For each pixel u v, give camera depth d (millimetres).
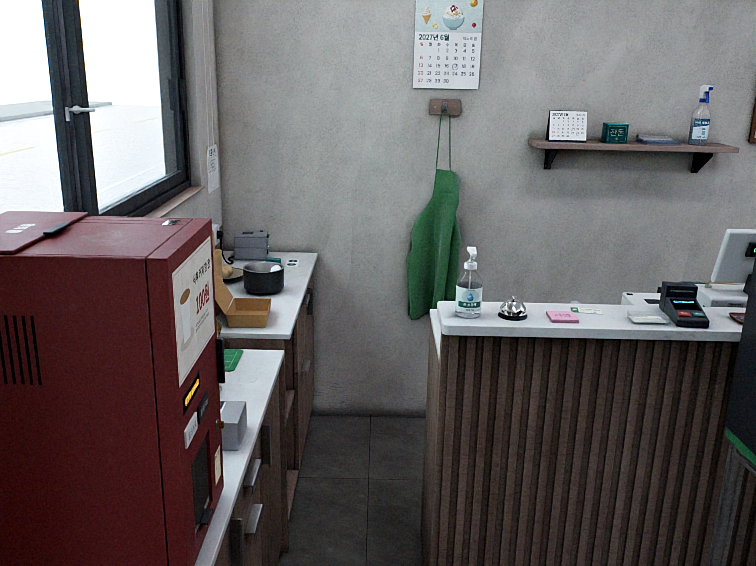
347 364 3743
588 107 3361
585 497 2277
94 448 1231
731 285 2404
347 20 3252
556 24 3255
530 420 2199
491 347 2129
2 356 1181
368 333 3693
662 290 2173
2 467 1242
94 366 1187
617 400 2178
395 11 3240
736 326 2059
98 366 1187
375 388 3783
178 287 1200
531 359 2153
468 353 2135
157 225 1356
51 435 1224
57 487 1254
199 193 3056
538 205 3497
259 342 2487
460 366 2160
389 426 3710
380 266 3588
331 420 3757
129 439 1226
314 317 3668
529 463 2242
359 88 3338
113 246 1198
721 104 3356
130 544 1288
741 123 3382
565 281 3609
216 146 3348
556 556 2356
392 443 3544
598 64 3305
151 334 1176
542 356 2137
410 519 2955
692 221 3519
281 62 3305
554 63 3304
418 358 3733
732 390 1918
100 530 1279
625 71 3314
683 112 3367
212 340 1461
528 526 2323
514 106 3361
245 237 3346
